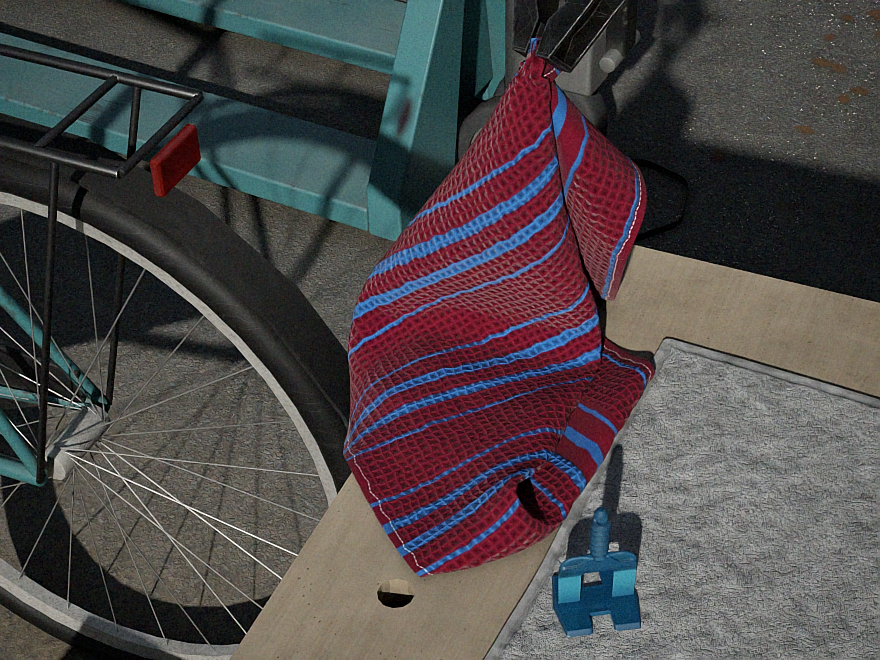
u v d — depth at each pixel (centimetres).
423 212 95.6
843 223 240.4
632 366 96.6
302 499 201.0
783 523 88.2
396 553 87.9
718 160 253.0
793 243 237.1
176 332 225.5
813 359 98.8
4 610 188.9
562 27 85.2
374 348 100.7
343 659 82.6
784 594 84.5
